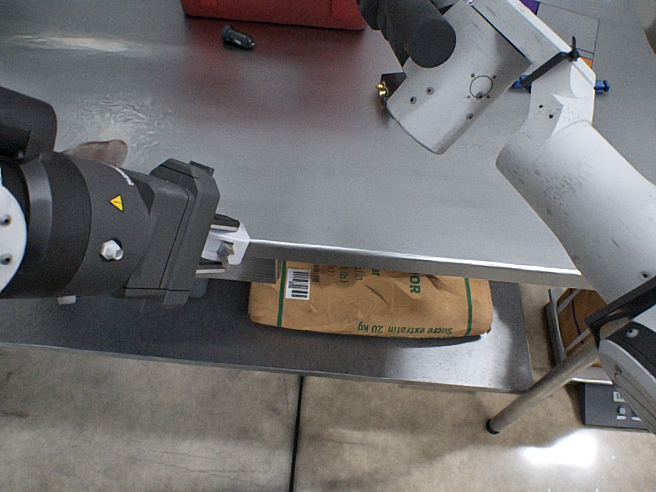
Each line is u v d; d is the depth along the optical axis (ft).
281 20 2.901
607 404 4.756
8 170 0.855
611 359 0.916
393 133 2.507
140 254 1.046
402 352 4.171
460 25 1.234
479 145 2.508
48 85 2.515
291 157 2.368
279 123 2.486
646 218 0.988
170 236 1.194
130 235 1.010
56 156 0.929
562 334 4.883
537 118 1.112
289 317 3.984
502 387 4.069
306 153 2.389
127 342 4.039
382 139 2.478
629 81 2.899
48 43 2.694
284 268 4.151
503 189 2.359
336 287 4.092
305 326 4.034
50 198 0.855
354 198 2.262
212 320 4.200
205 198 1.242
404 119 1.318
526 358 4.223
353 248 2.114
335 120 2.527
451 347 4.228
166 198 1.141
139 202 1.044
